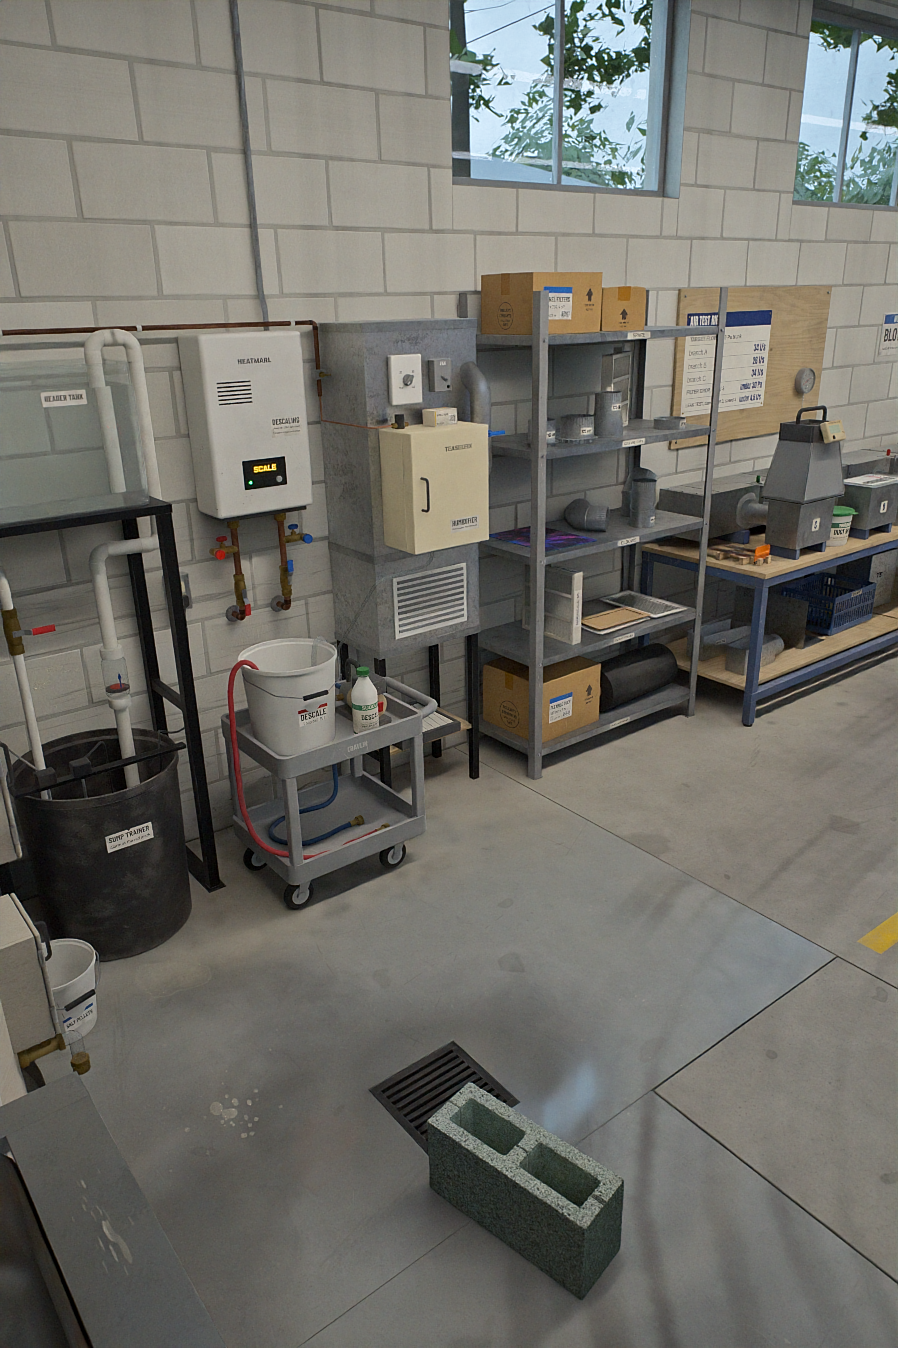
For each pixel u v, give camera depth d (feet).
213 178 9.221
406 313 10.940
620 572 14.489
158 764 9.781
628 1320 5.841
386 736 9.665
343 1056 7.919
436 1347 5.716
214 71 8.959
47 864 8.761
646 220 12.798
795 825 11.195
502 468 12.470
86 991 8.075
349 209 10.157
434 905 9.863
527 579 12.739
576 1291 5.962
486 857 10.691
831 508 13.648
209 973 8.939
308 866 9.518
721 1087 7.527
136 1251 3.127
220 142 9.165
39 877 8.945
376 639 10.820
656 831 11.133
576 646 12.289
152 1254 3.116
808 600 16.715
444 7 10.181
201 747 9.657
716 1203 6.574
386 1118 7.310
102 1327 2.900
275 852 9.506
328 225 10.069
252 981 8.820
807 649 15.027
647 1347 5.691
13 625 8.477
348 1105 7.436
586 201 12.081
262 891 10.167
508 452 11.254
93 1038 8.182
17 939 5.191
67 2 8.095
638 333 11.285
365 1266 6.200
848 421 17.134
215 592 10.454
